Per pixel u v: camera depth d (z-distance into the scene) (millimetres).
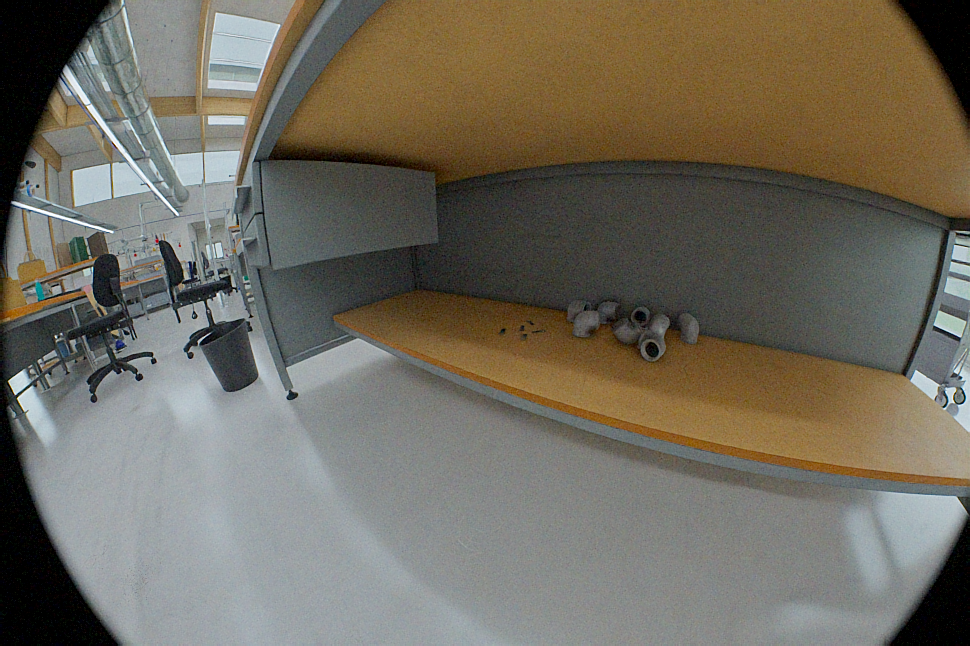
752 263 578
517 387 527
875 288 328
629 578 331
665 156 583
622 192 745
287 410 809
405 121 408
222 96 3577
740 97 218
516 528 473
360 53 188
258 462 548
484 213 1060
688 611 235
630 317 861
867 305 356
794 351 547
